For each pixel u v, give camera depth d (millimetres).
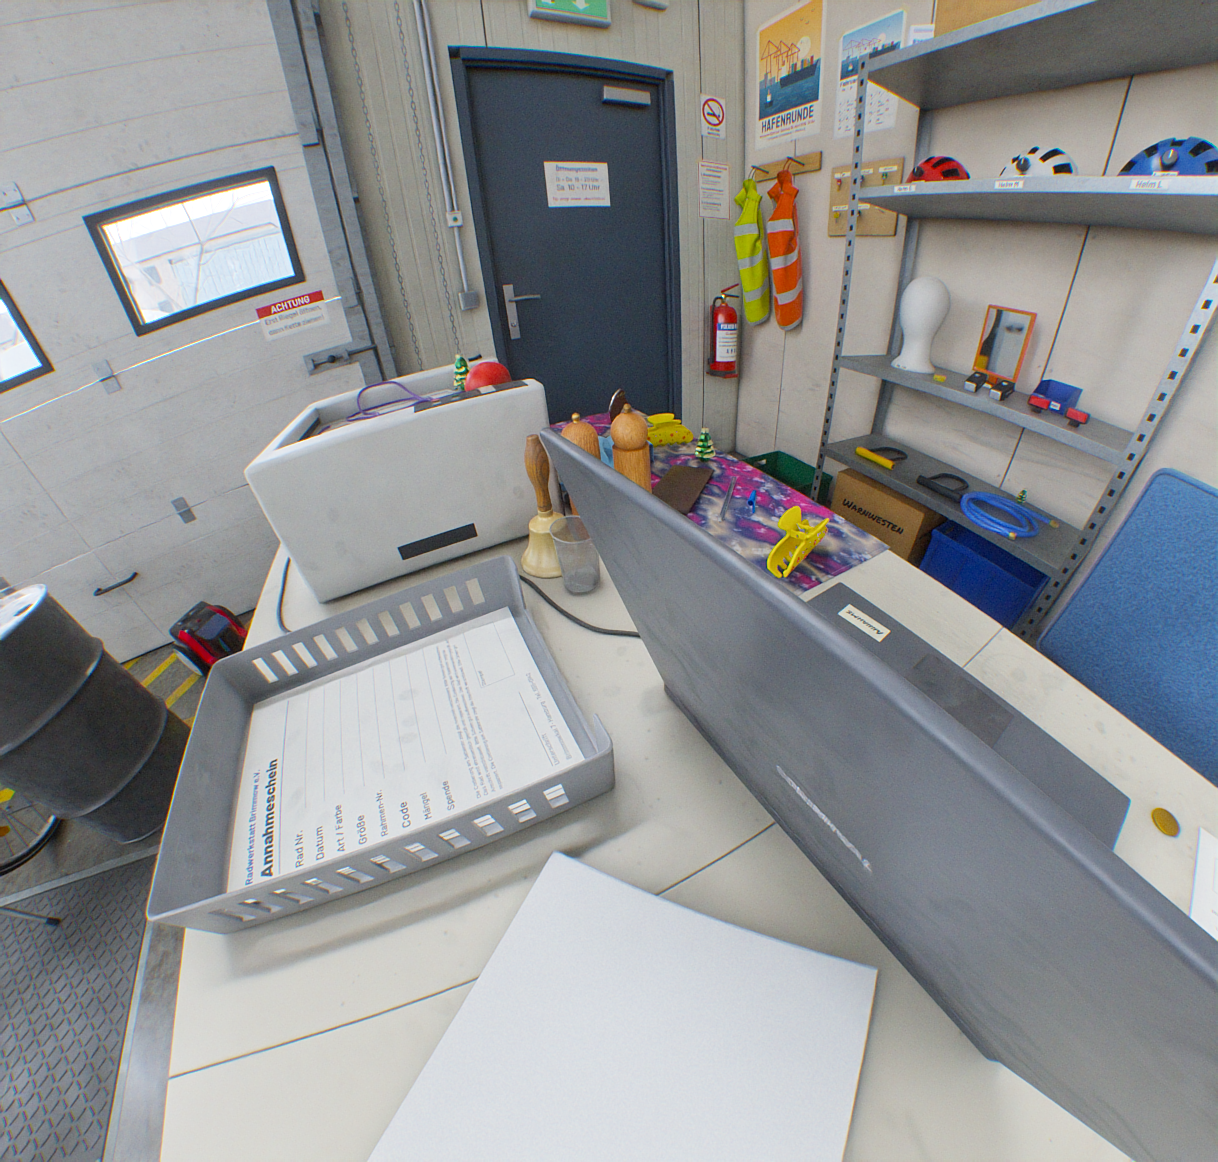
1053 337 904
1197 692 378
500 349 1701
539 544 477
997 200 696
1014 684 314
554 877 229
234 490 1382
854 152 874
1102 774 230
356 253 1137
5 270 592
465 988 183
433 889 230
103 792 705
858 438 1613
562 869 233
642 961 188
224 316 1045
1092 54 419
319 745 308
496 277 1545
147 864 760
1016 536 1005
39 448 873
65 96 469
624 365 2063
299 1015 159
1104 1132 55
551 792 281
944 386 1014
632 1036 157
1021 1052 85
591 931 202
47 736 585
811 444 2071
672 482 634
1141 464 803
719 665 150
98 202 652
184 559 1388
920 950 131
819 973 172
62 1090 342
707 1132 119
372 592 488
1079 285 774
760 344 2095
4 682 506
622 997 173
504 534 530
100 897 662
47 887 643
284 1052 142
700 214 1678
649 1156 113
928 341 1110
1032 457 1112
